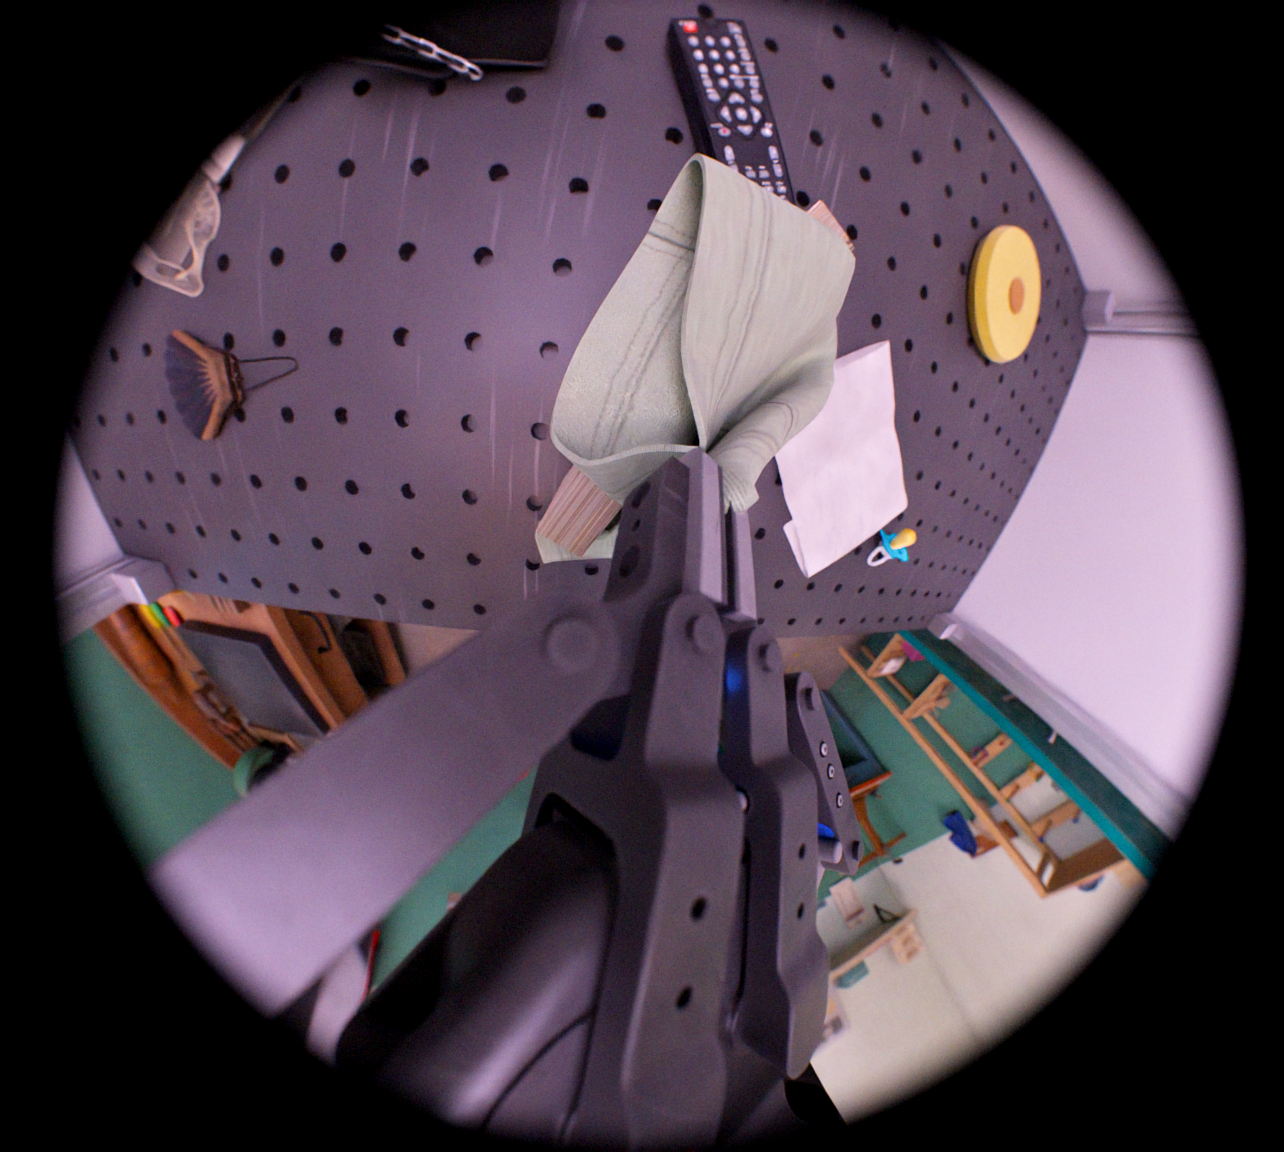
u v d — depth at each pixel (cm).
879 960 76.7
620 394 9.1
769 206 6.0
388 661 95.0
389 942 60.2
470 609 24.1
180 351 7.5
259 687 38.4
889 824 128.5
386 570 20.6
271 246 7.8
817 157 11.1
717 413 9.9
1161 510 14.9
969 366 20.8
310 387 12.9
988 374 21.5
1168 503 14.0
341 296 11.0
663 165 11.1
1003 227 12.2
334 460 15.6
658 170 11.2
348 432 15.1
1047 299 17.1
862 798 131.8
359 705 66.2
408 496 18.7
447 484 18.7
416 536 19.9
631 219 12.7
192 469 11.8
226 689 36.6
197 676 34.5
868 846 135.1
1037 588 31.1
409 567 21.0
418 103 6.4
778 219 6.3
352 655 88.3
